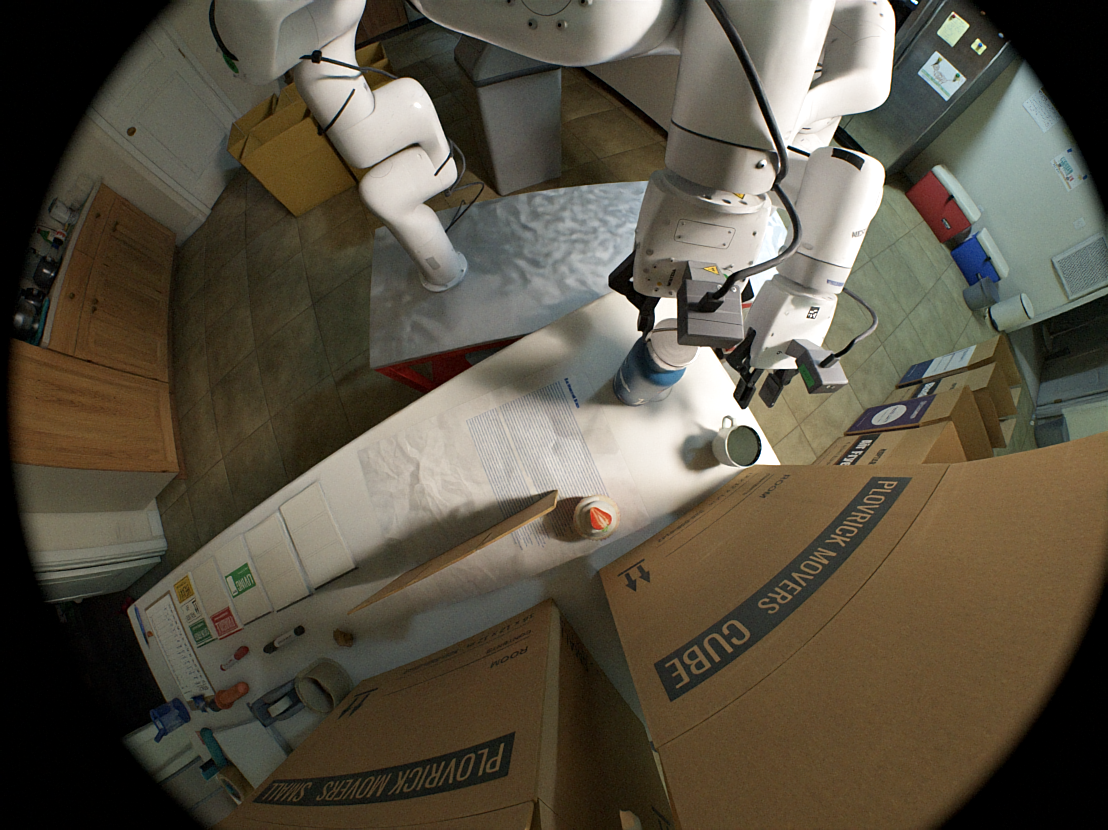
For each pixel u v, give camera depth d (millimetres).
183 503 1062
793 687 110
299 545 416
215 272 1344
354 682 377
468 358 932
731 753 94
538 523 447
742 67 92
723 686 141
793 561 208
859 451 1001
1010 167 838
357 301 1304
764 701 114
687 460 471
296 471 1141
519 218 720
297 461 1150
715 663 162
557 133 1182
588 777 167
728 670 151
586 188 746
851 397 1277
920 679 64
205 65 788
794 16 64
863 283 1421
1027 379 1392
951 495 133
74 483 441
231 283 1326
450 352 671
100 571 542
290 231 1394
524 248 702
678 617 234
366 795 127
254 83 142
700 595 246
